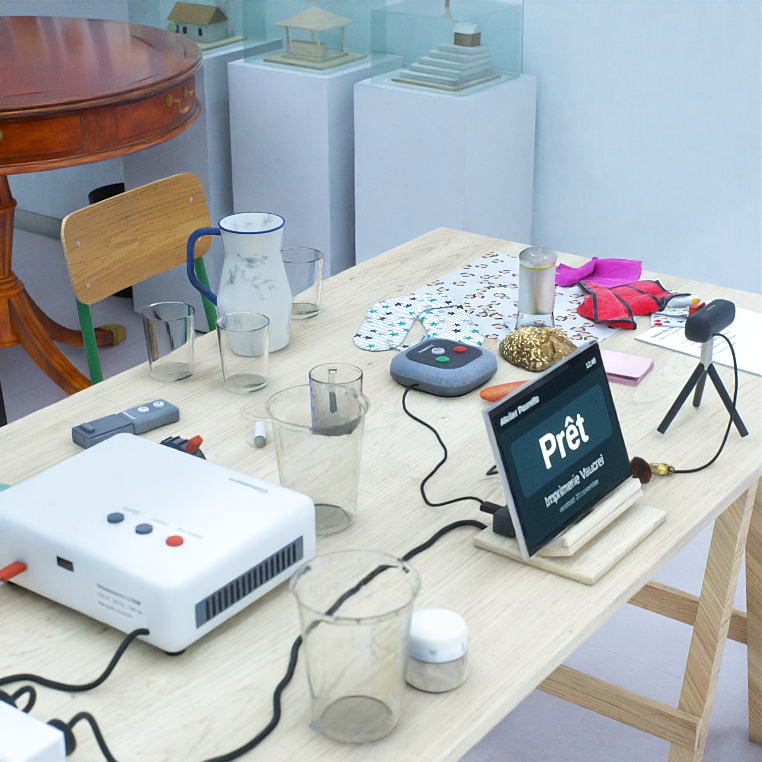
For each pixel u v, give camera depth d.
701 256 3.643
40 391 3.899
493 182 3.648
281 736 1.385
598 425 1.744
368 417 2.009
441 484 1.834
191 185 2.871
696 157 3.566
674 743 2.239
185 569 1.467
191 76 3.528
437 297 2.386
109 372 4.009
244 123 3.883
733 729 2.596
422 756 1.357
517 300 2.400
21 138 3.137
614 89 3.633
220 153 4.033
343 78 3.731
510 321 2.318
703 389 1.993
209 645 1.520
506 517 1.684
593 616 1.567
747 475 1.854
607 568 1.641
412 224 3.670
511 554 1.668
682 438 1.947
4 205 3.640
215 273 4.131
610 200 3.740
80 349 4.155
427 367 2.069
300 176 3.830
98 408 2.038
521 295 2.250
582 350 1.735
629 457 1.898
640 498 1.799
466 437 1.952
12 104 3.112
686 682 2.224
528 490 1.625
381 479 1.846
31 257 4.857
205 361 2.184
